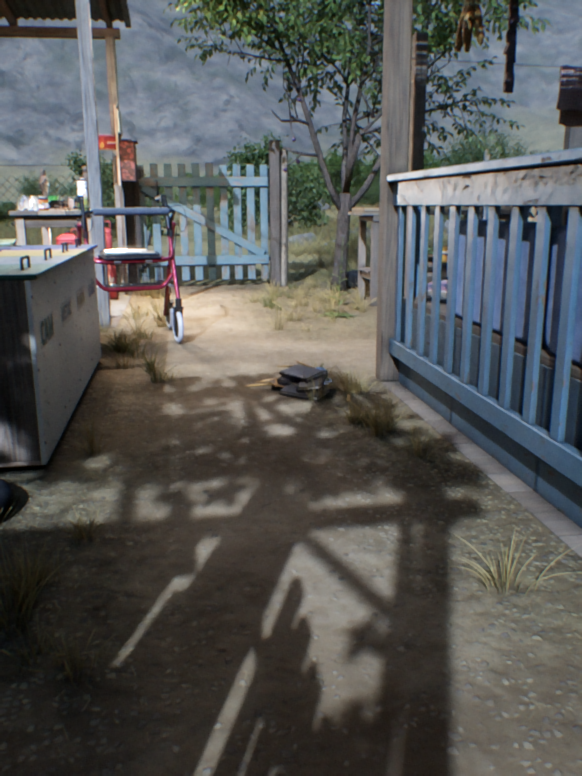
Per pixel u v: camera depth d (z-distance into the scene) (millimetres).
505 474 2257
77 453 2488
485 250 2411
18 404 2235
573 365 1906
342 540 1830
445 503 2050
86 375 3311
